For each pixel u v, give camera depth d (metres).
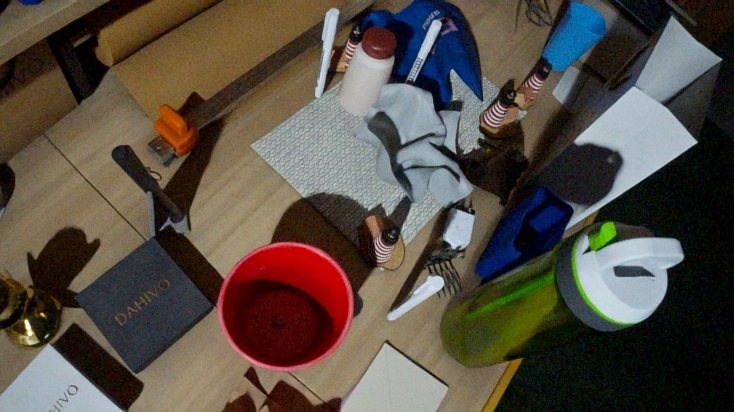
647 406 1.434
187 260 0.439
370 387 0.422
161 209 0.450
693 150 2.110
